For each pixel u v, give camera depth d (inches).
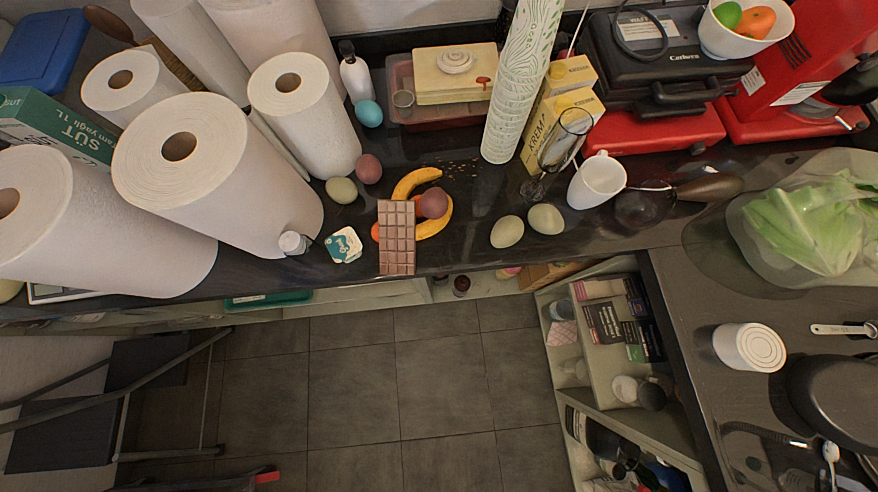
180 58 22.69
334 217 24.12
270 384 53.26
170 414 52.23
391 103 27.54
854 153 24.36
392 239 21.51
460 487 47.50
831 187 18.69
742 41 17.35
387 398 51.92
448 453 49.03
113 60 19.64
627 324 35.12
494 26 28.18
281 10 18.38
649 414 31.08
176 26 19.99
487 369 52.82
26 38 21.27
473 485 47.53
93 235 15.13
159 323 52.23
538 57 15.52
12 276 13.89
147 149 14.65
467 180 24.76
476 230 23.36
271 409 51.98
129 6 23.83
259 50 19.99
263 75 18.69
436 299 52.36
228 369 54.29
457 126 26.08
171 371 45.50
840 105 21.35
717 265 21.85
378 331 55.51
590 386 46.49
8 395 36.40
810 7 18.34
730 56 18.60
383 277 22.45
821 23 17.93
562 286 42.35
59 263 14.52
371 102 24.80
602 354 35.67
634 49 20.25
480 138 26.01
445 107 25.65
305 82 18.38
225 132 14.79
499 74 17.74
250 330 56.34
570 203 23.22
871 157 23.67
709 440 18.59
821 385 17.83
